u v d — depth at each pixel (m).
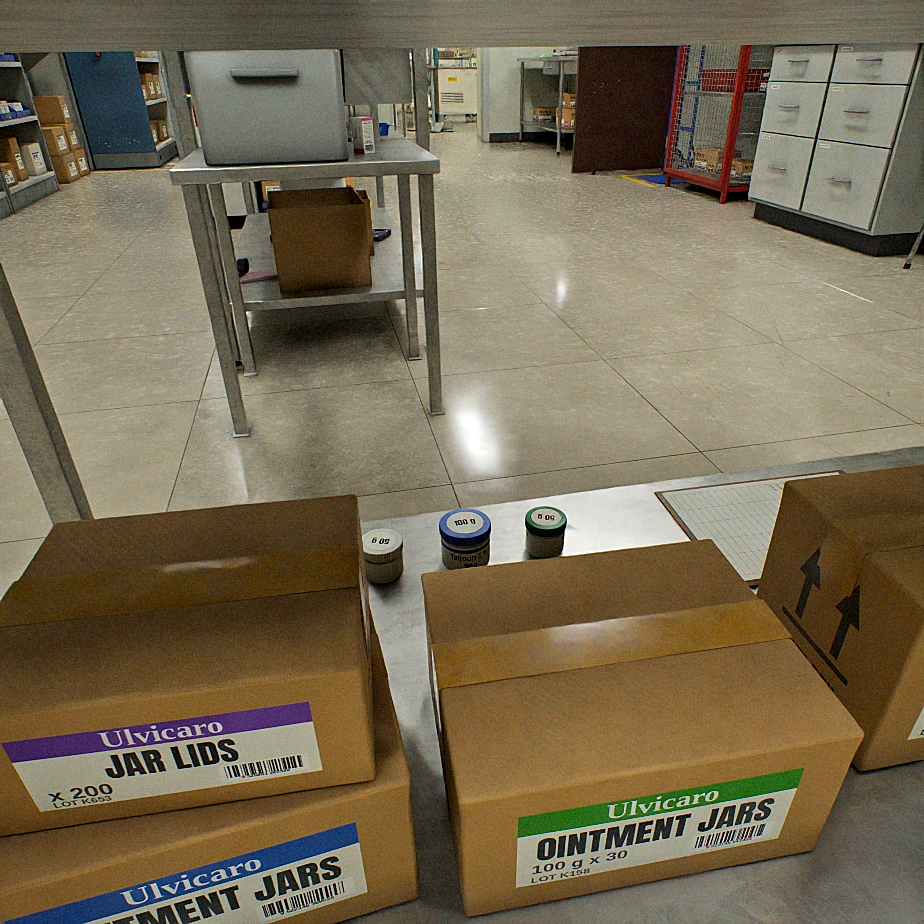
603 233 3.657
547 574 0.642
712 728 0.491
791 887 0.538
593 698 0.515
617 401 1.837
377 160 1.453
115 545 0.509
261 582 0.469
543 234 3.656
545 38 0.508
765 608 0.597
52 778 0.405
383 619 0.805
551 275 2.944
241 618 0.439
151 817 0.438
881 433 1.659
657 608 0.600
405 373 2.025
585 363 2.073
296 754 0.429
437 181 5.393
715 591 0.618
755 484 1.042
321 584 0.466
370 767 0.449
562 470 1.529
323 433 1.700
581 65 5.273
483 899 0.511
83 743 0.395
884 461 1.105
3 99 4.906
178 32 0.350
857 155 3.081
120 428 1.739
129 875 0.425
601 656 0.551
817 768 0.499
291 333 2.345
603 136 5.577
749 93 4.220
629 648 0.559
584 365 2.059
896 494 0.661
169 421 1.770
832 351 2.131
